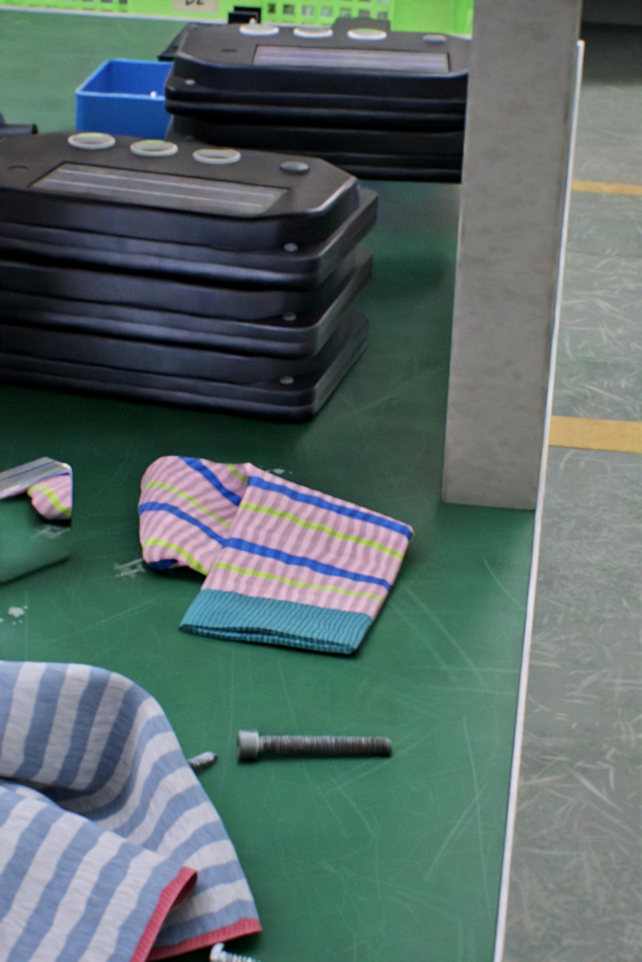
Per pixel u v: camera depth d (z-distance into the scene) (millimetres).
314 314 982
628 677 2337
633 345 3280
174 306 980
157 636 796
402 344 1085
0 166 1015
